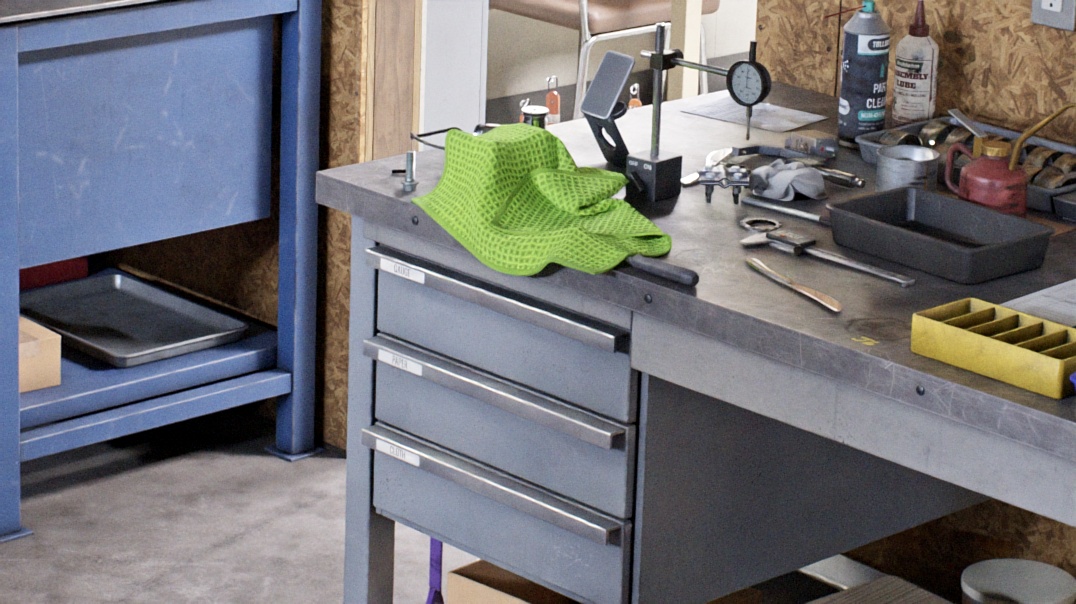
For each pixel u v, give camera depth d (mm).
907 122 4415
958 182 4136
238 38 5379
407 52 5490
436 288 3959
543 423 3848
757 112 4510
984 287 3707
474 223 3862
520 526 3947
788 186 4037
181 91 5312
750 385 3597
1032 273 3772
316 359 5628
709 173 4016
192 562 5092
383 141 5491
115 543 5158
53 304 5753
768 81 3902
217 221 5425
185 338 5591
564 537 3889
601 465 3822
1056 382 3310
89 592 4954
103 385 5331
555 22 7208
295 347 5539
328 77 5491
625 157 4117
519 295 3880
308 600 4959
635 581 3834
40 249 5166
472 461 3998
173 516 5286
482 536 4003
